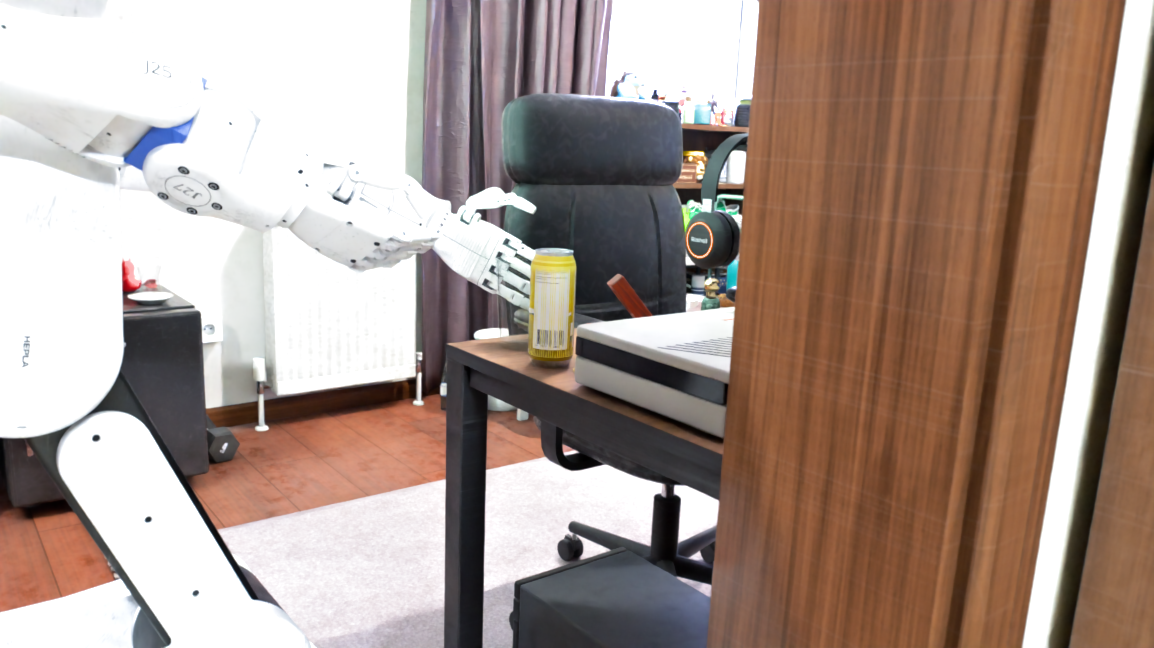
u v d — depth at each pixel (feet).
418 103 10.247
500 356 3.487
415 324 10.265
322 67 9.485
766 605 1.864
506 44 10.623
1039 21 1.364
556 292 3.256
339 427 9.694
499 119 10.833
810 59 1.648
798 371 1.739
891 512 1.601
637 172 6.112
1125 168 1.688
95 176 2.452
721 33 13.887
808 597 1.772
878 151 1.553
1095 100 1.489
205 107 2.391
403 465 8.655
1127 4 1.565
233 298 9.375
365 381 10.000
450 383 3.671
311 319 9.473
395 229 2.695
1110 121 1.609
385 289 9.941
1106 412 1.860
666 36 19.895
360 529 7.162
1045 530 1.780
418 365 10.529
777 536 1.822
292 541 6.899
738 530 1.908
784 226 1.733
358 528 7.179
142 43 2.221
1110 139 1.623
